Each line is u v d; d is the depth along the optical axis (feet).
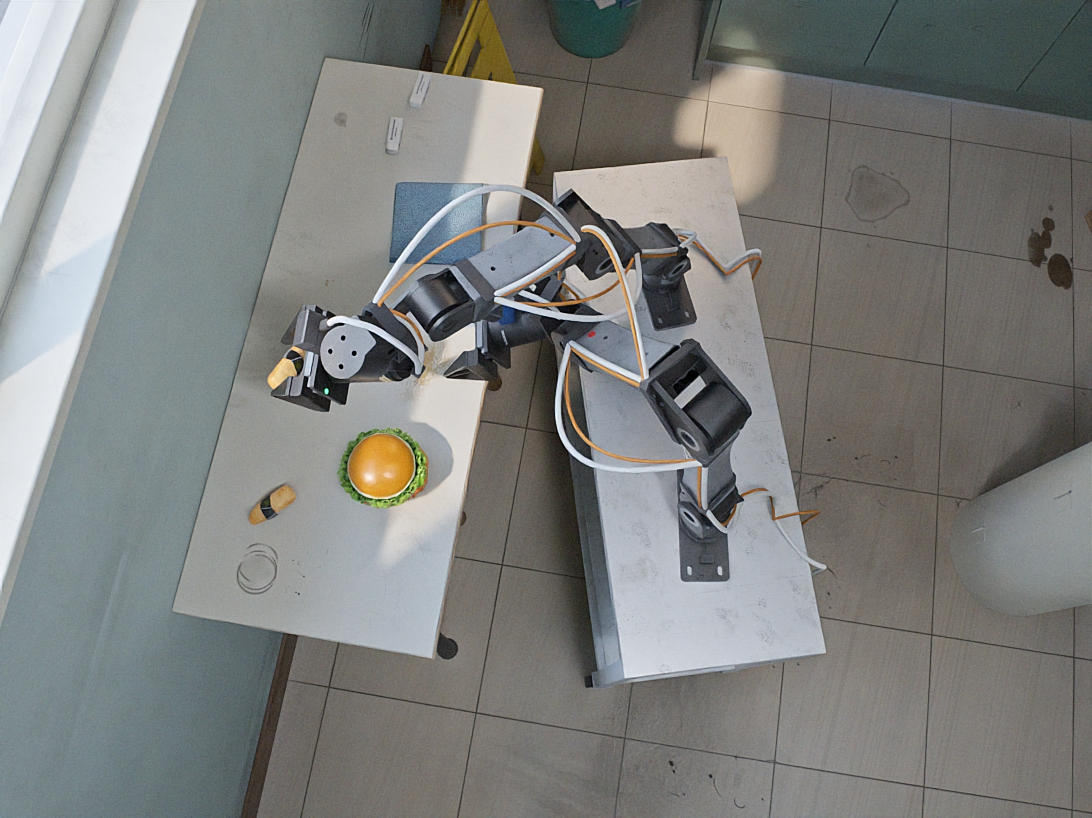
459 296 3.813
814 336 7.715
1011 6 6.991
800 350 7.676
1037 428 7.512
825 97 8.397
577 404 6.750
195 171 4.091
